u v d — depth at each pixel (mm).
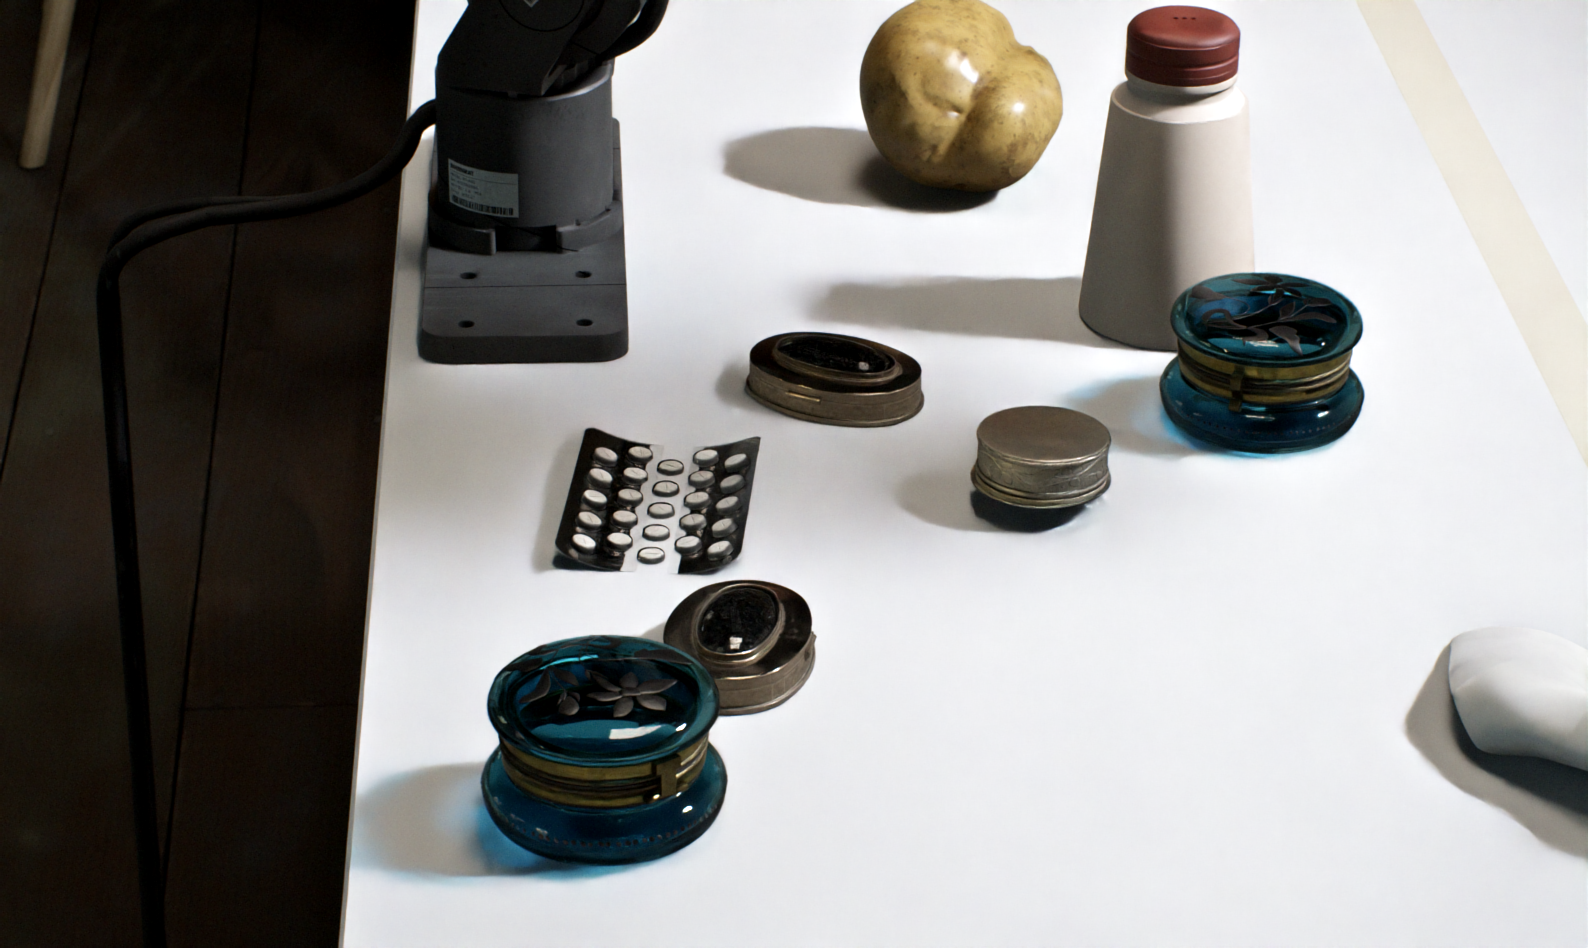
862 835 1094
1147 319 1370
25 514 2855
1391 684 1173
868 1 1676
